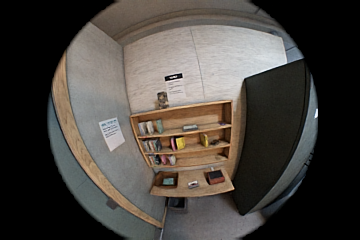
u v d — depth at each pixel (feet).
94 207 0.440
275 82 0.825
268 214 1.044
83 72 0.682
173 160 1.998
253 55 1.433
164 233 1.318
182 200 2.784
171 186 1.690
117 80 1.520
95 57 0.837
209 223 1.561
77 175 0.454
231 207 1.943
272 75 0.842
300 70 0.384
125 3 0.663
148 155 2.134
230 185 1.525
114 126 1.383
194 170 2.409
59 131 0.384
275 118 0.954
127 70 1.764
